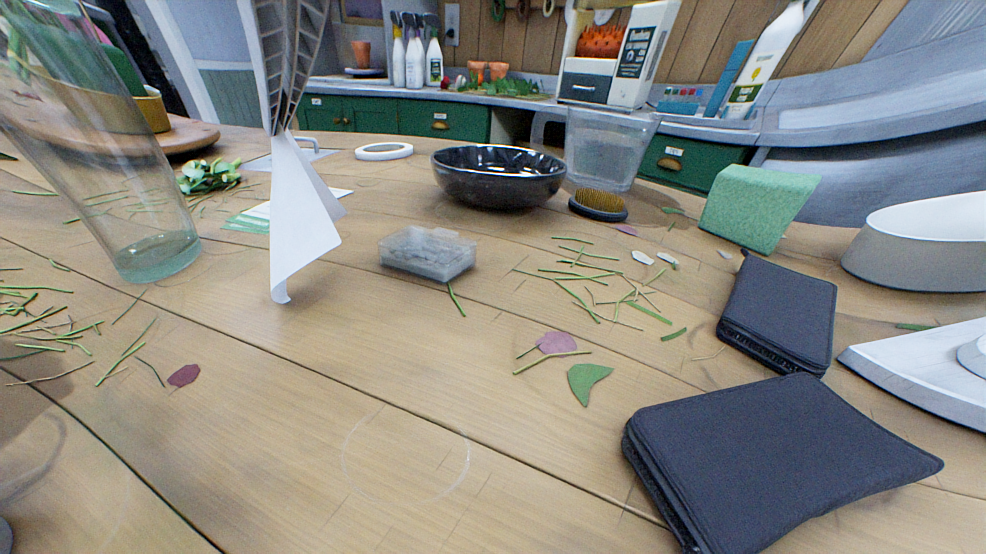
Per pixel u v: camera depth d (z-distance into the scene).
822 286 0.357
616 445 0.247
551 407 0.264
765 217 0.432
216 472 0.229
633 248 0.423
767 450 0.213
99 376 0.284
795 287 0.351
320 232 0.252
